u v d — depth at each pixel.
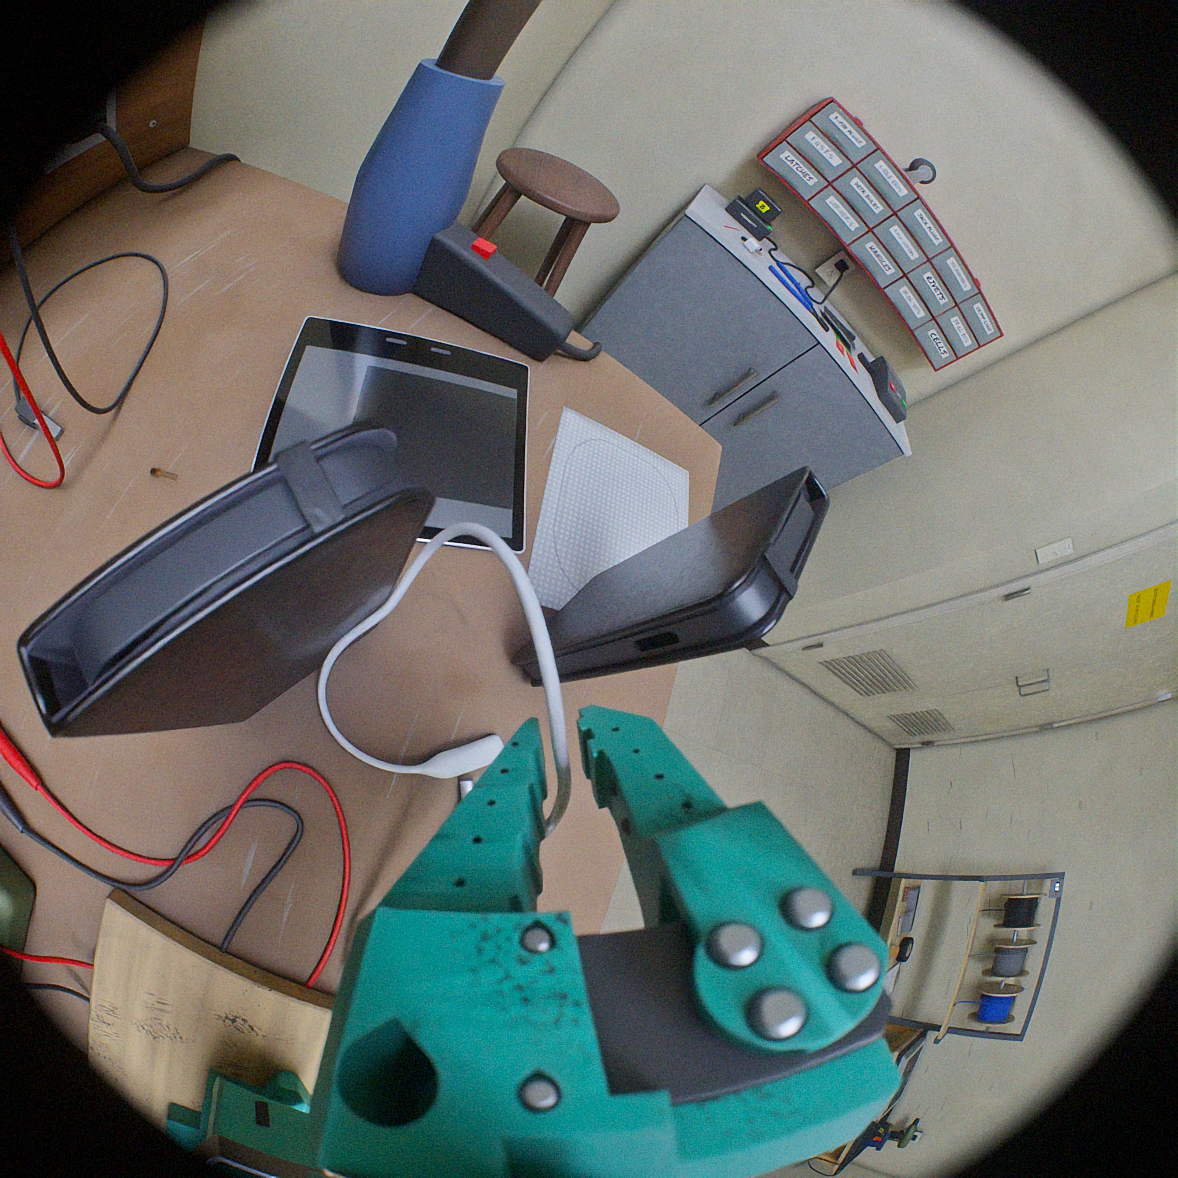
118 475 0.135
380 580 0.111
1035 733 1.547
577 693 0.252
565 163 0.776
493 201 0.852
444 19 0.250
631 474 0.321
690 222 0.726
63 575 0.109
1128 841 0.741
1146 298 0.350
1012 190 0.464
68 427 0.114
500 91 0.134
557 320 0.274
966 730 1.790
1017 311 0.756
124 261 0.131
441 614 0.222
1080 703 1.176
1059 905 0.845
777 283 0.794
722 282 0.833
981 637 1.122
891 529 1.159
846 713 2.035
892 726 2.014
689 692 1.487
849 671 1.622
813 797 1.737
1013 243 0.594
